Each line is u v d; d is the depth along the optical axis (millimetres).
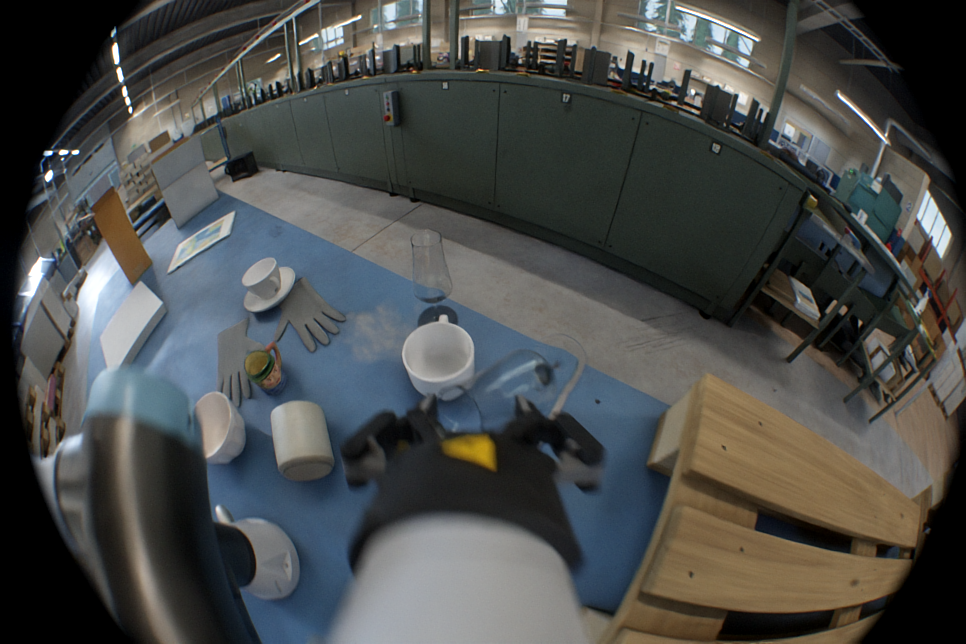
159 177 629
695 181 967
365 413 432
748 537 191
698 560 188
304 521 309
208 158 4013
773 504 211
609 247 1430
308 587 245
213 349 477
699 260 1184
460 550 54
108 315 498
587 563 303
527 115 1159
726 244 1051
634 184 1139
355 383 464
